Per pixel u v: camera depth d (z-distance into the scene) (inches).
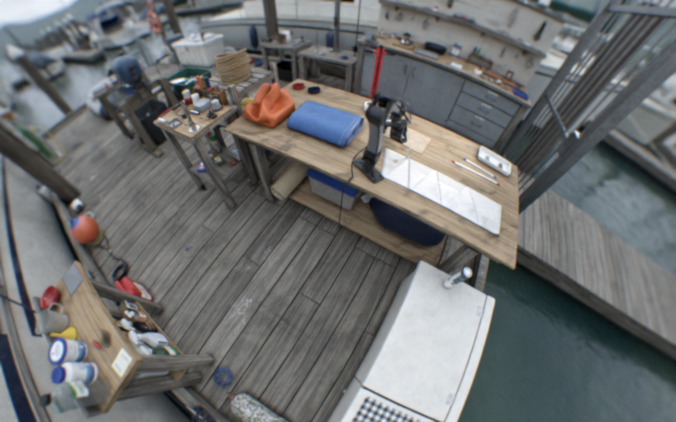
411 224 56.57
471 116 88.23
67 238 84.93
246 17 162.03
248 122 55.26
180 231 72.14
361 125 52.93
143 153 94.79
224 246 69.92
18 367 21.26
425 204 42.65
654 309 54.88
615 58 39.50
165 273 63.86
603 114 30.14
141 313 43.35
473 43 77.51
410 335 41.88
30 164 55.17
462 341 40.79
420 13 79.11
